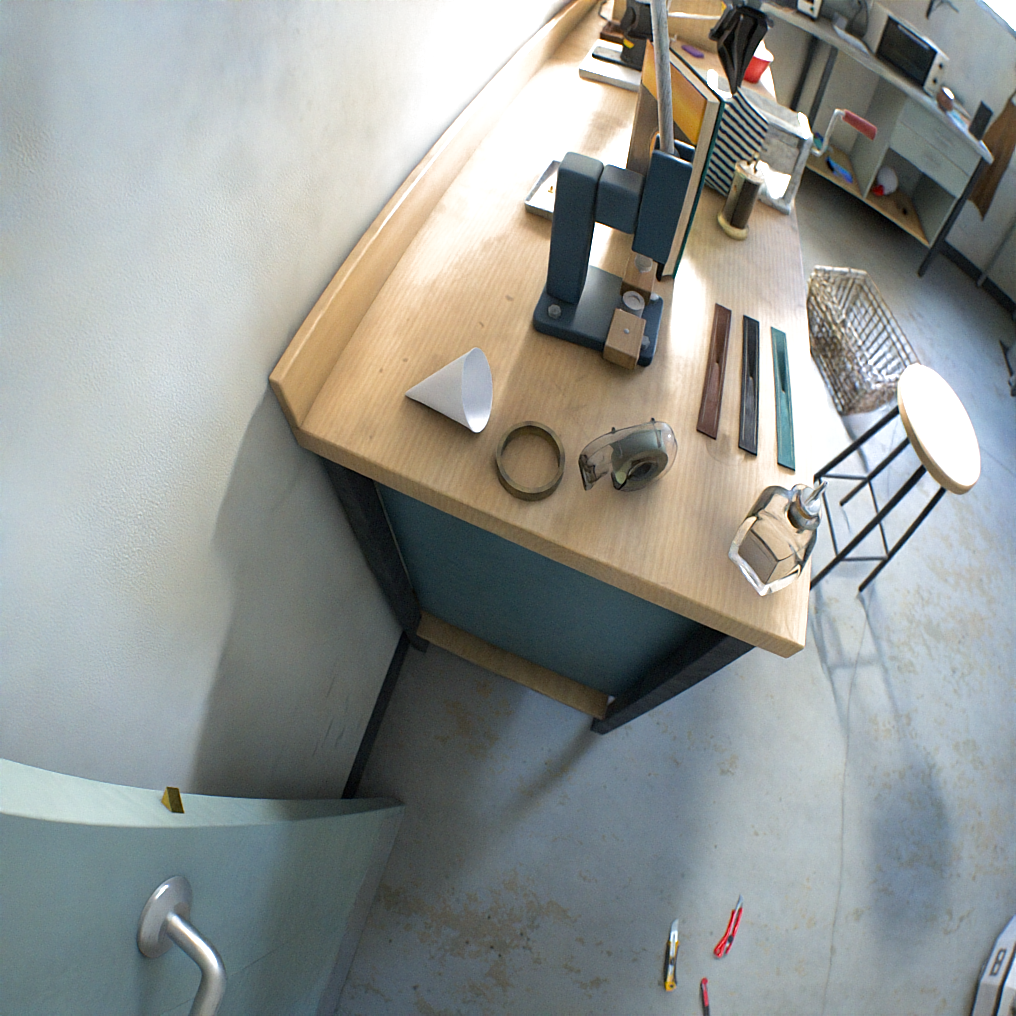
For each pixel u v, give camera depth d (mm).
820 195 2395
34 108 144
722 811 1145
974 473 825
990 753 1109
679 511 489
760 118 623
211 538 442
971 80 1441
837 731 1212
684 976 966
